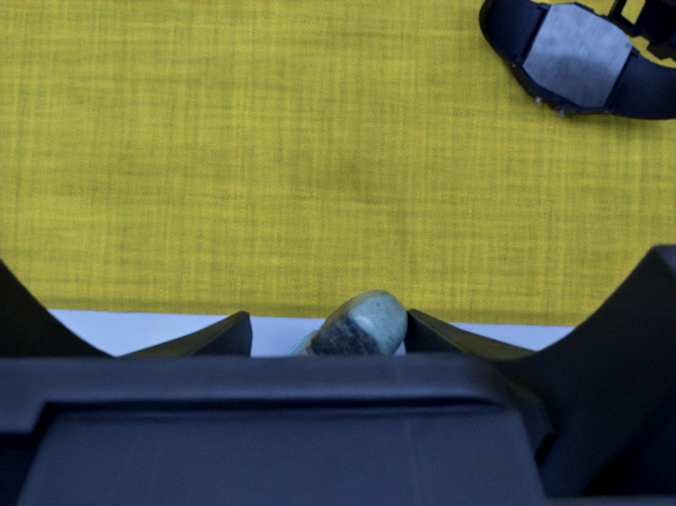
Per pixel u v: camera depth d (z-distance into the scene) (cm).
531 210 17.4
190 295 17.3
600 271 17.3
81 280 17.3
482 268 17.3
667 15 12.9
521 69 16.6
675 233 17.4
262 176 17.4
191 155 17.4
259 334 17.4
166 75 17.4
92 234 17.4
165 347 9.9
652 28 12.9
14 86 17.4
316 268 17.3
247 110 17.4
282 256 17.4
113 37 17.5
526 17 16.7
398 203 17.4
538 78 16.5
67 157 17.4
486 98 17.4
